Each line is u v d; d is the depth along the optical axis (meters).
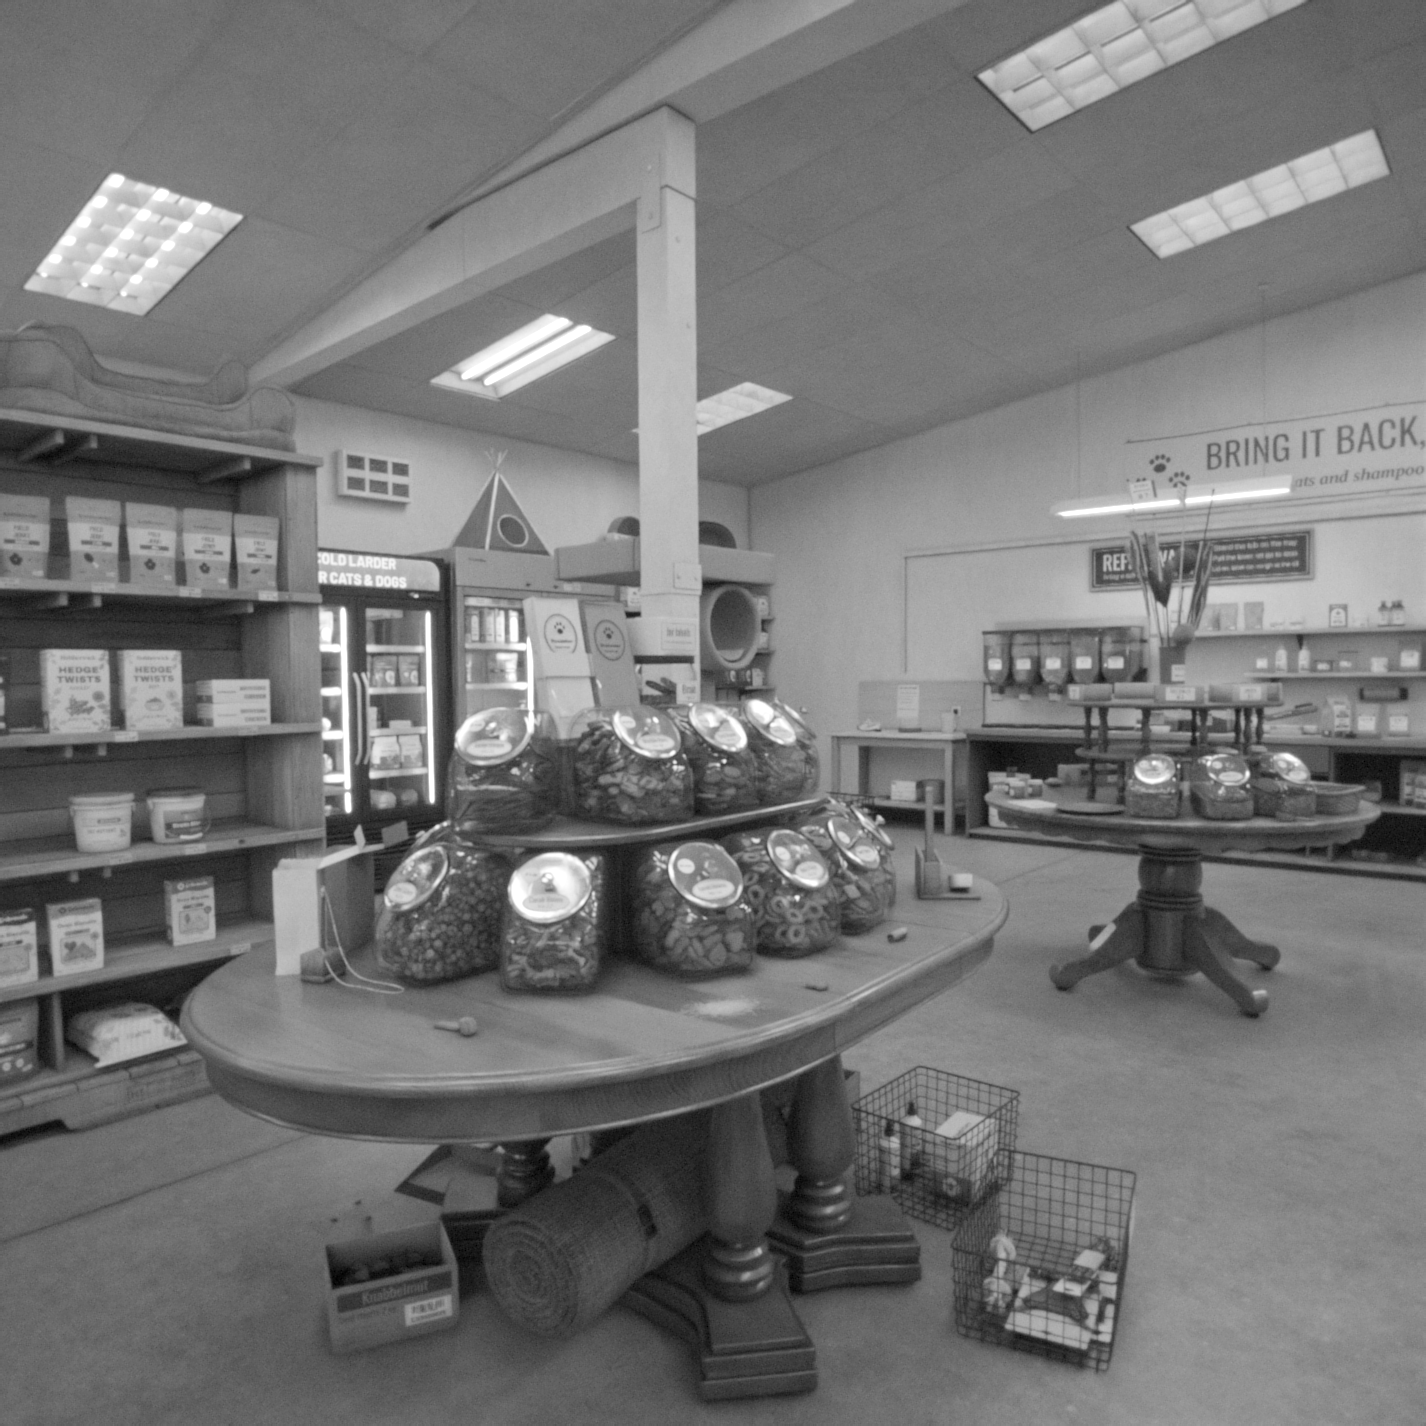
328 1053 1.414
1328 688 6.784
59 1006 2.890
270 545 3.345
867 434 8.633
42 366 2.782
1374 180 5.125
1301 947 4.660
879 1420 1.717
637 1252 1.856
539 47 3.601
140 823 3.378
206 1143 2.792
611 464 8.531
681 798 2.053
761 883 1.941
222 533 3.229
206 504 3.521
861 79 3.974
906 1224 2.149
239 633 3.621
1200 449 7.237
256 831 3.403
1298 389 6.817
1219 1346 1.884
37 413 2.764
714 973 1.791
